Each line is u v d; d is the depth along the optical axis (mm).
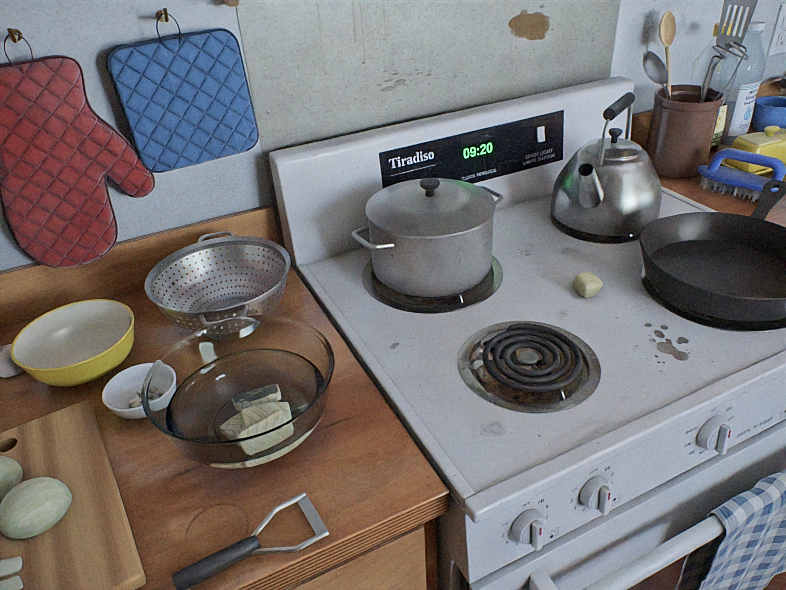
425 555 778
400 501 669
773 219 1137
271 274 985
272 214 1097
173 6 886
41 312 1000
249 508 672
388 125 1130
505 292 981
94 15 849
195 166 1012
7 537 637
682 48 1361
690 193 1243
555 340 853
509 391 858
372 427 761
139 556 631
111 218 956
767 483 863
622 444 710
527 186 1231
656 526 875
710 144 1280
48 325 892
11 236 940
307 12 969
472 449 718
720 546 829
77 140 873
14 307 977
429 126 1090
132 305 1016
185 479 710
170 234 1031
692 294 867
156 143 927
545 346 849
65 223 920
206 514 668
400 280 950
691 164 1282
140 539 647
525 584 778
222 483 702
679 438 798
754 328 872
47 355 881
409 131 1076
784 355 817
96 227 943
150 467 728
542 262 1050
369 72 1064
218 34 893
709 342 853
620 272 1011
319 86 1037
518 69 1195
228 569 613
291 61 996
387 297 1011
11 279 954
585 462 692
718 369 807
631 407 760
